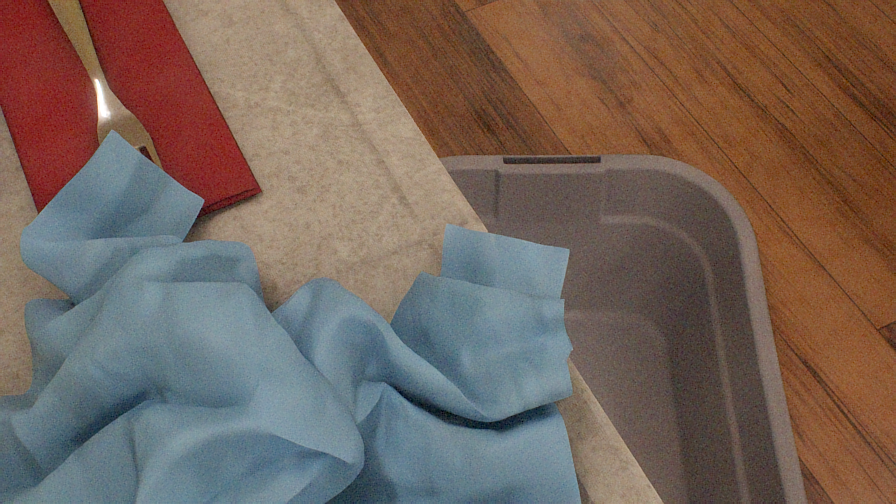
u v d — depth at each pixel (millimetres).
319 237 505
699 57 1640
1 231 510
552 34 1676
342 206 515
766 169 1508
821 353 1333
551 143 1544
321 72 568
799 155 1522
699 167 1512
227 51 579
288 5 600
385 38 1678
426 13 1710
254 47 581
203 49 580
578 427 445
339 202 517
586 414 448
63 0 586
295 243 503
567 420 447
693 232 1264
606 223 1291
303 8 598
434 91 1609
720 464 1144
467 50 1659
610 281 1341
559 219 1287
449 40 1672
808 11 1695
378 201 517
